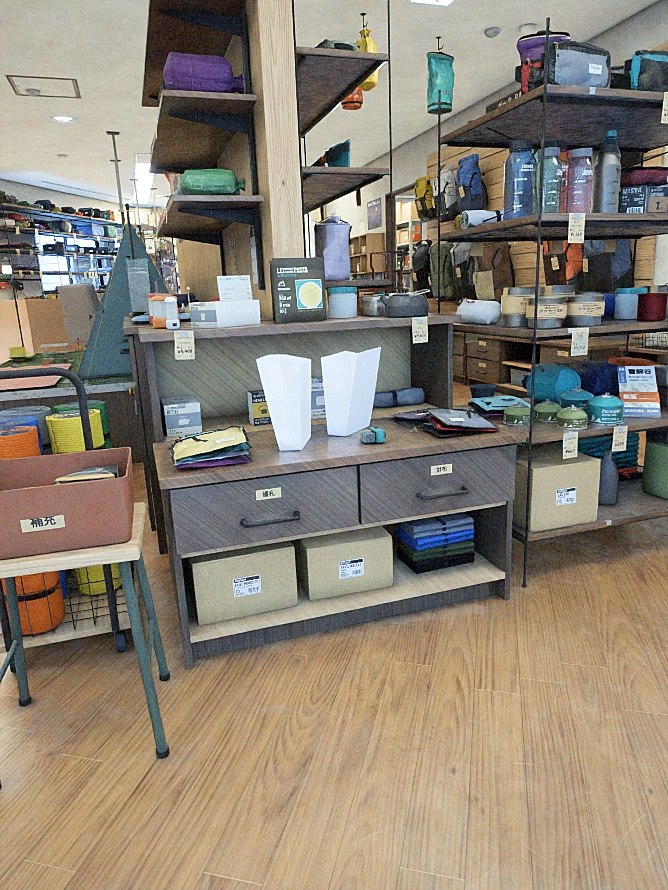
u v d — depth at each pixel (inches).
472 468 63.15
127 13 140.23
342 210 364.19
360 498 60.01
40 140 247.43
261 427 71.70
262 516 57.06
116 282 134.71
